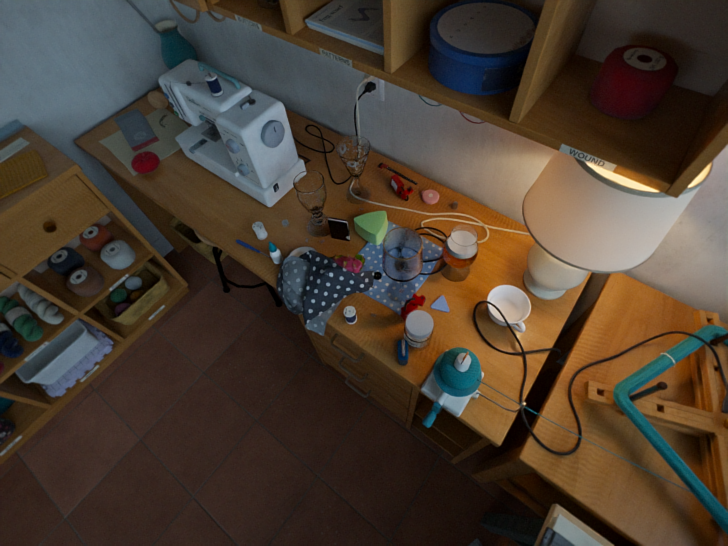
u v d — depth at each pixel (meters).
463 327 0.961
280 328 1.791
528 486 1.265
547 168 0.718
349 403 1.602
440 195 1.188
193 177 1.278
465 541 1.342
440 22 0.684
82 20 1.285
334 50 0.775
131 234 1.566
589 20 0.680
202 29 1.448
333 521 1.390
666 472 0.780
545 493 1.253
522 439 1.501
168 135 1.394
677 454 0.795
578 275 0.862
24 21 1.173
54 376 1.555
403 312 0.947
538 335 0.941
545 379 1.615
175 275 1.752
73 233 1.289
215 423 1.585
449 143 1.099
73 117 1.402
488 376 0.896
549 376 1.621
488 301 0.921
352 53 0.767
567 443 0.816
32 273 1.418
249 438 1.549
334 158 1.294
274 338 1.767
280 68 1.328
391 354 0.934
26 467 1.532
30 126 1.313
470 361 0.752
